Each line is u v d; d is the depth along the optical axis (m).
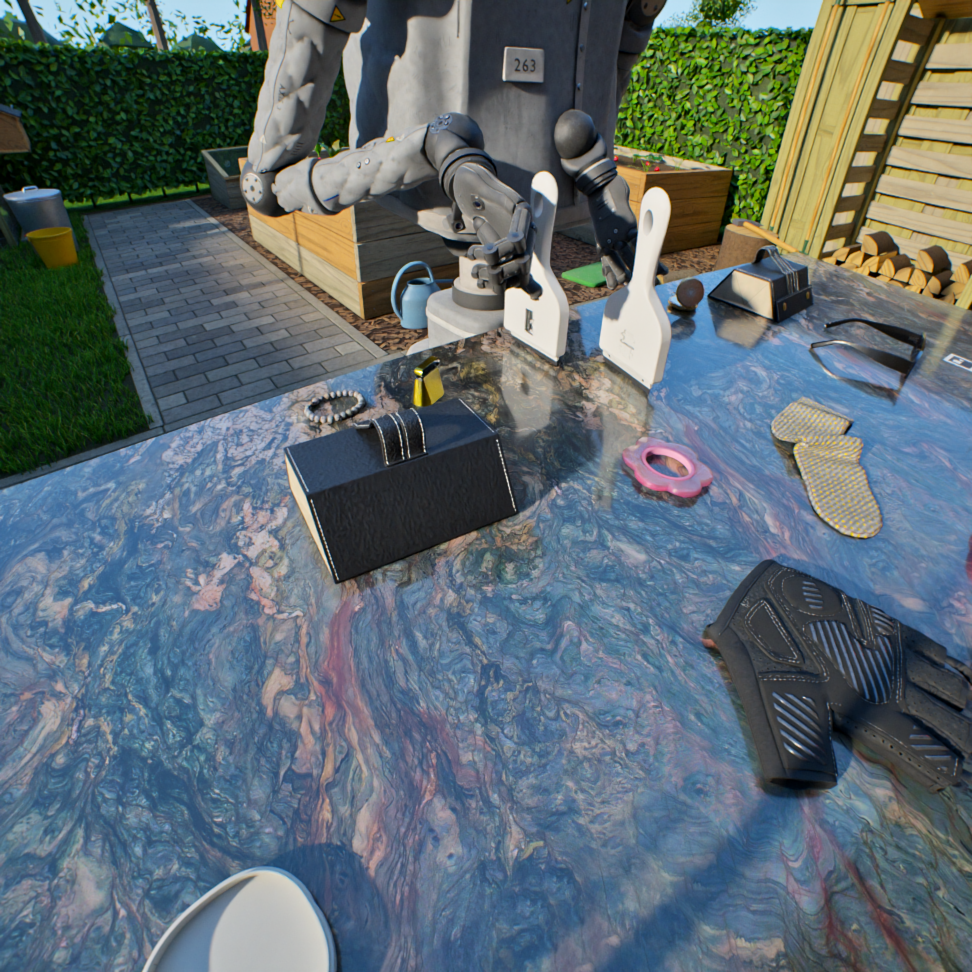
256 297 2.828
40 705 0.324
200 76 4.557
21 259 3.314
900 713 0.327
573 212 0.829
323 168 0.667
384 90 0.666
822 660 0.357
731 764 0.319
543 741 0.330
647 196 0.568
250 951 0.234
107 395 1.949
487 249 0.509
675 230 3.646
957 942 0.247
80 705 0.326
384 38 0.639
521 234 0.509
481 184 0.543
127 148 4.514
